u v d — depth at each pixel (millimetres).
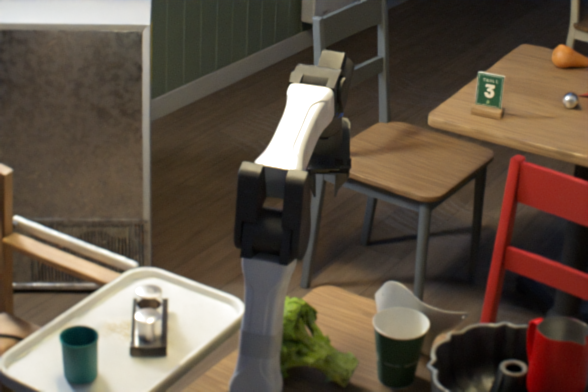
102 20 3116
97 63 3122
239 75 5090
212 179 4134
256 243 1494
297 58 5411
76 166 3202
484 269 3633
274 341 1499
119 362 1808
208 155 4326
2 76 3089
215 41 4879
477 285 3535
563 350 1623
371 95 5022
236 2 4957
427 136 3502
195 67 4788
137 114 3184
